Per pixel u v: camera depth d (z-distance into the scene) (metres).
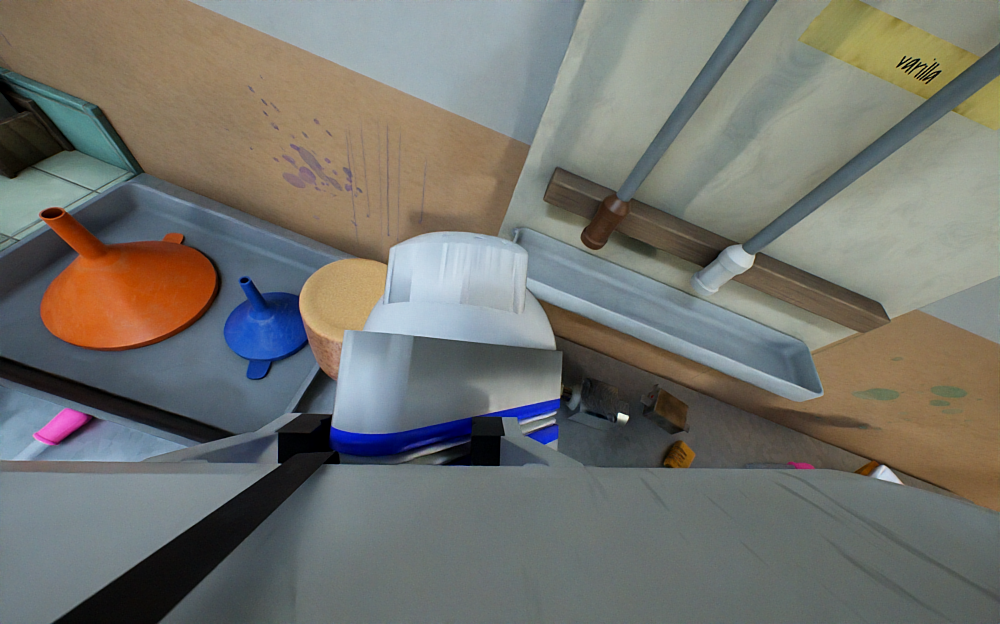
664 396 0.494
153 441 0.337
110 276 0.351
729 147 0.264
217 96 0.379
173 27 0.331
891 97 0.216
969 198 0.246
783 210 0.289
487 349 0.113
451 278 0.152
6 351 0.344
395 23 0.275
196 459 0.071
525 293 0.164
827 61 0.212
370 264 0.286
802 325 0.381
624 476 0.054
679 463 0.456
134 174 0.514
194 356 0.386
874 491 0.052
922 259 0.289
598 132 0.282
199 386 0.371
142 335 0.371
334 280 0.269
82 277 0.344
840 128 0.236
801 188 0.272
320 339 0.247
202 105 0.395
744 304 0.381
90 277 0.344
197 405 0.361
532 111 0.298
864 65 0.208
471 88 0.298
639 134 0.275
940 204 0.254
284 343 0.403
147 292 0.371
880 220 0.274
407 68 0.300
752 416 0.553
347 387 0.079
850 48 0.205
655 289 0.396
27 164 0.473
